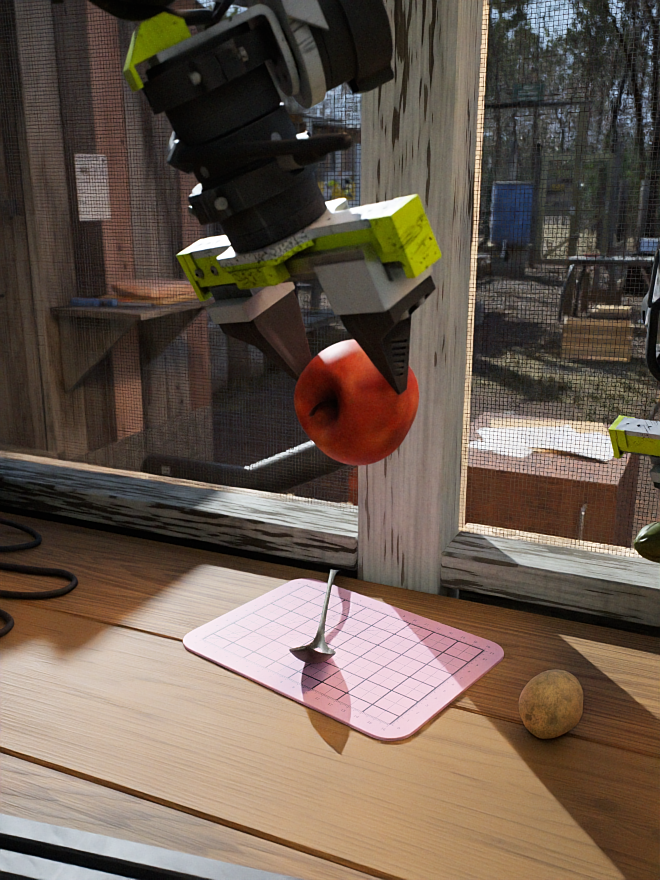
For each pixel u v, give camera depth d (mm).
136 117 2969
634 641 781
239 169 432
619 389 5688
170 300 2753
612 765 614
